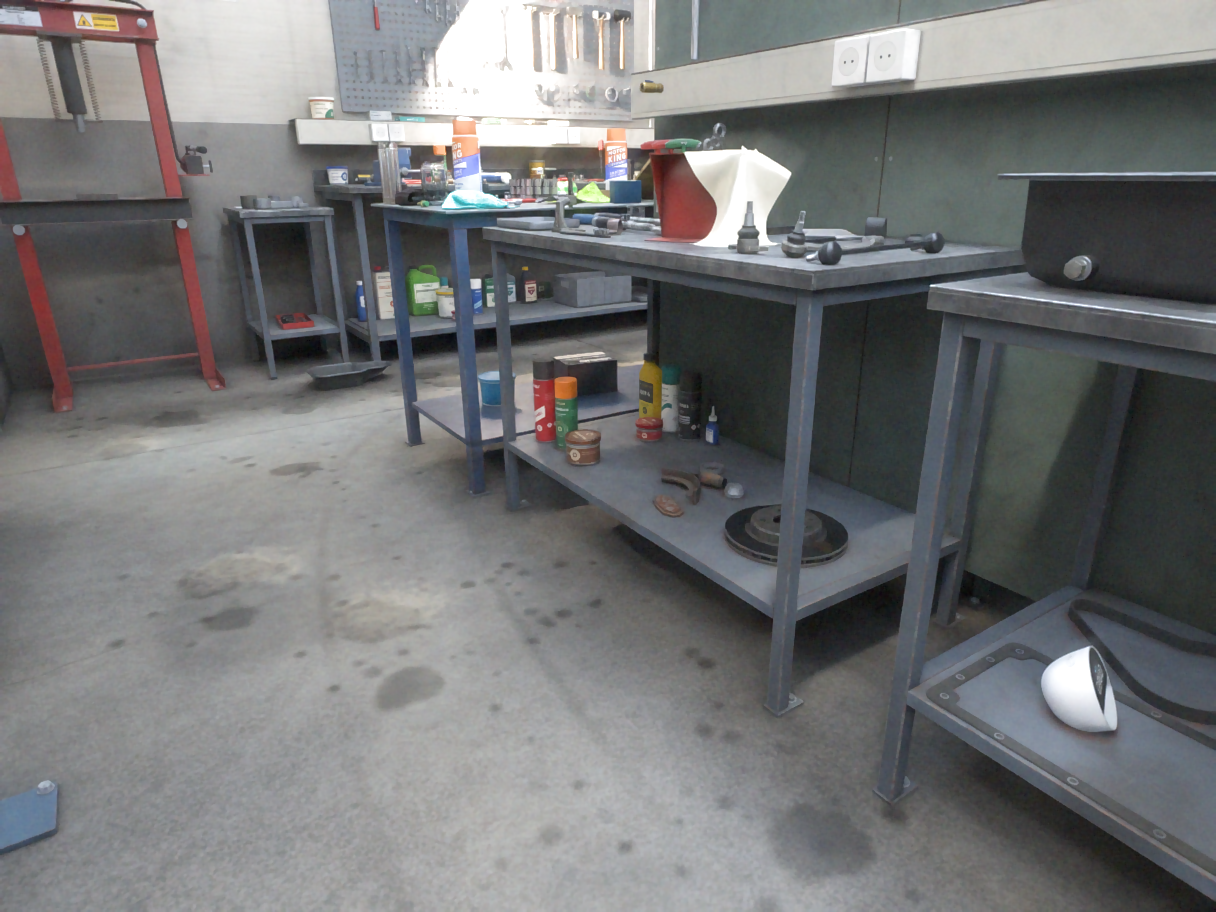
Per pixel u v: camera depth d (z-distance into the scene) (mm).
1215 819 920
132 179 3686
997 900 1065
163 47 3607
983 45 1340
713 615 1752
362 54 4064
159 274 3858
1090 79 1301
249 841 1168
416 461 2699
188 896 1080
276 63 3877
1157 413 1317
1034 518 1540
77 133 3523
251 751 1350
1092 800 949
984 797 1240
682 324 2368
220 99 3789
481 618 1747
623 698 1479
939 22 1399
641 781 1277
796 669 1561
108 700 1483
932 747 1348
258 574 1945
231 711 1450
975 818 1200
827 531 1612
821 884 1091
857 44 1497
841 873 1107
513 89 4586
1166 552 1349
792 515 1286
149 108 3414
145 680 1541
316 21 3921
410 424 2833
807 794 1248
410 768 1309
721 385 2270
